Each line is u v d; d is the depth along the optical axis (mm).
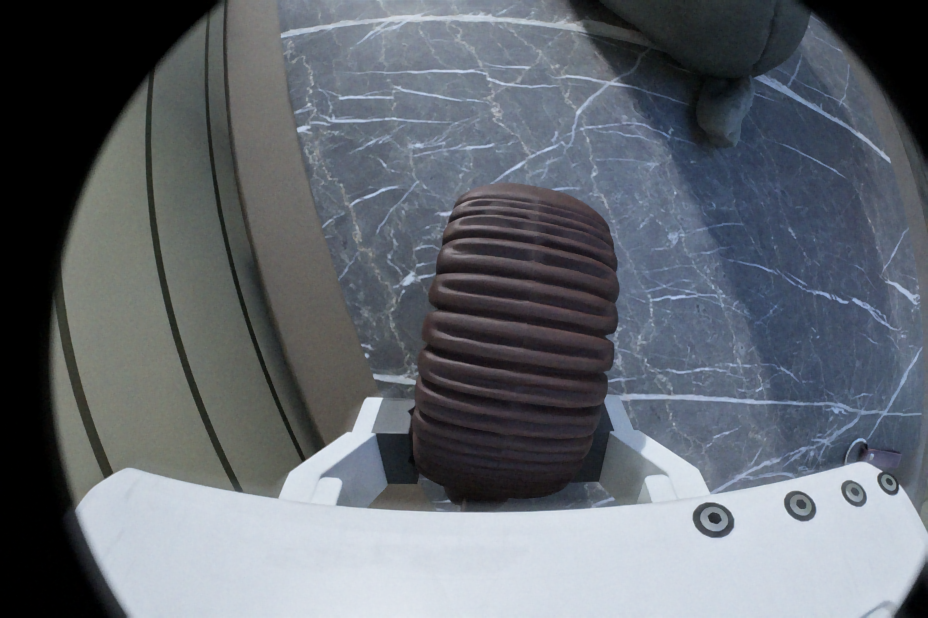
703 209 215
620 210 214
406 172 204
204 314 275
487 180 207
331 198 204
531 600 52
